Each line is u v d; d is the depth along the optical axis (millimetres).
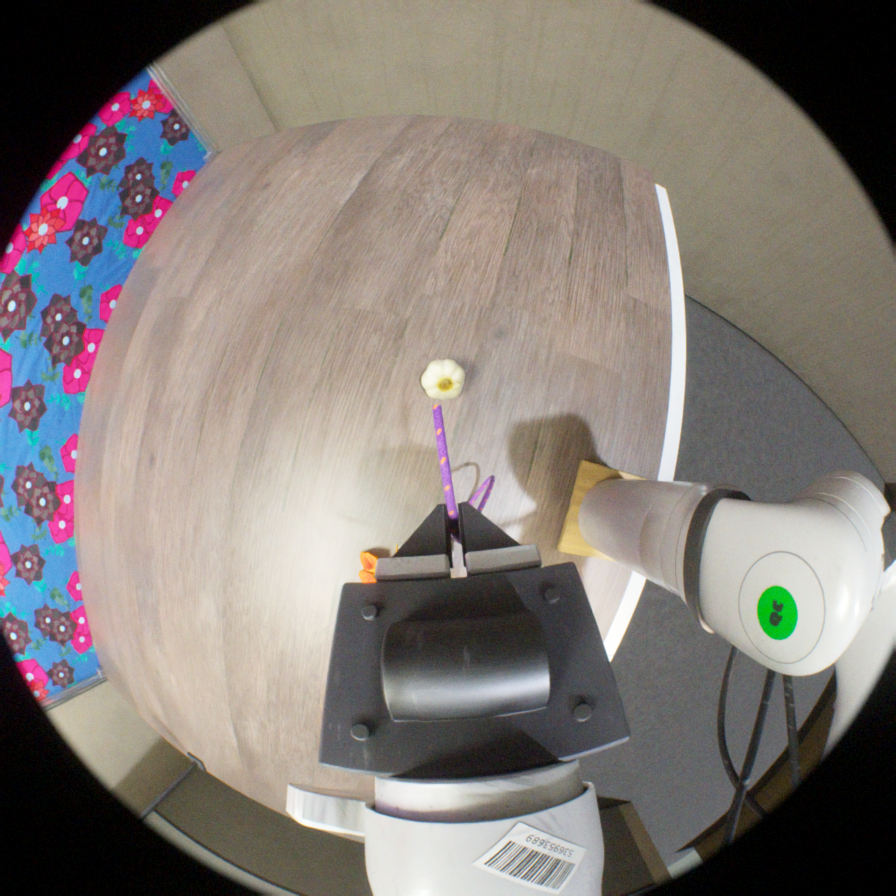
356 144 424
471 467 370
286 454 376
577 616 93
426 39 316
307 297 393
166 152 290
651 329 378
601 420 370
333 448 375
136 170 240
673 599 1135
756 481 1161
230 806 507
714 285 1042
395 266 392
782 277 679
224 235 414
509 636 77
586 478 354
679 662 1098
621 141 578
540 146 414
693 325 1232
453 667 71
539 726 62
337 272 394
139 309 412
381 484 370
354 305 389
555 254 389
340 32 244
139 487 379
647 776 995
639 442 367
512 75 440
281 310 392
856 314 408
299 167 424
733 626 97
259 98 472
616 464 366
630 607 353
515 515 364
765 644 69
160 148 260
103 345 412
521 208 398
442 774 51
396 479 371
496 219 396
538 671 68
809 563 55
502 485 367
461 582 112
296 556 366
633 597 354
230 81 290
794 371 1172
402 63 424
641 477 353
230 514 372
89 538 375
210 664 352
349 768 51
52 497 298
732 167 406
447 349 381
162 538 371
